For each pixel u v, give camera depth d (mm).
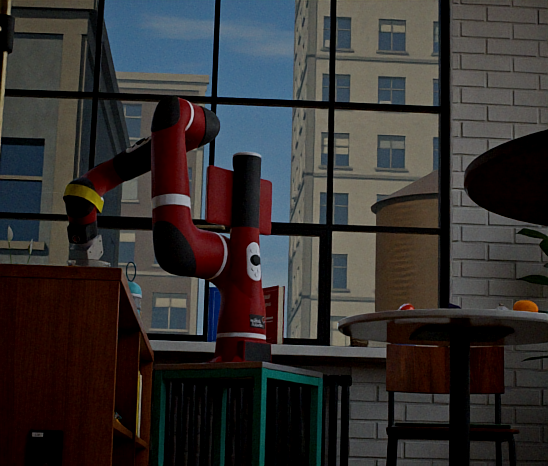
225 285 3589
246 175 3621
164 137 3577
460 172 5419
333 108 5523
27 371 2791
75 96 5476
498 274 5341
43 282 2827
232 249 3596
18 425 2769
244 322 3520
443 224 5447
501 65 5504
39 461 2731
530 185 1960
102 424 2779
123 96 5486
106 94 5484
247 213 3602
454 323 3599
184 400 5183
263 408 3328
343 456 5036
